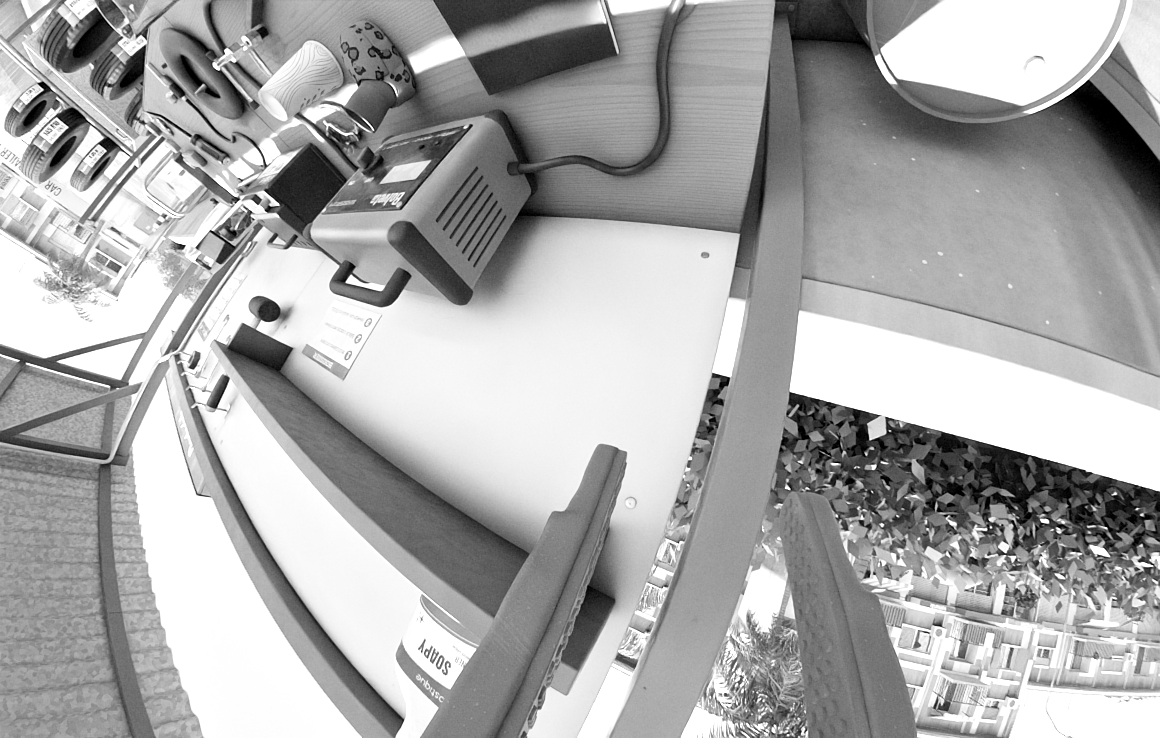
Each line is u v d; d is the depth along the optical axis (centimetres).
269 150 63.0
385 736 21.5
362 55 28.7
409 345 48.6
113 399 79.1
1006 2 14.8
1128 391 13.3
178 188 477.2
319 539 37.7
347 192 38.1
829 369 40.8
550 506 31.3
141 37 86.5
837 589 5.5
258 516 43.4
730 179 32.7
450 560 21.0
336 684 25.2
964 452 58.3
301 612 32.1
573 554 6.7
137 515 71.7
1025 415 25.7
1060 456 26.4
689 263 39.2
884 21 26.7
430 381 43.9
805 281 35.3
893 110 43.4
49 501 47.0
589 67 27.5
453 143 33.0
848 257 35.2
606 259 43.7
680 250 40.5
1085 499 37.2
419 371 45.4
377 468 34.2
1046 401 21.8
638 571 26.1
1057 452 26.3
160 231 1146.9
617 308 39.5
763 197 35.2
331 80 35.8
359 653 28.8
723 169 32.0
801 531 7.4
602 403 34.6
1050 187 26.1
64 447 61.9
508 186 39.2
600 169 37.2
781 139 38.5
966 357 25.2
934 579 48.8
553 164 36.1
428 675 18.4
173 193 540.6
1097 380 16.1
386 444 41.4
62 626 26.1
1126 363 14.6
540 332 41.6
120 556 54.6
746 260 40.0
